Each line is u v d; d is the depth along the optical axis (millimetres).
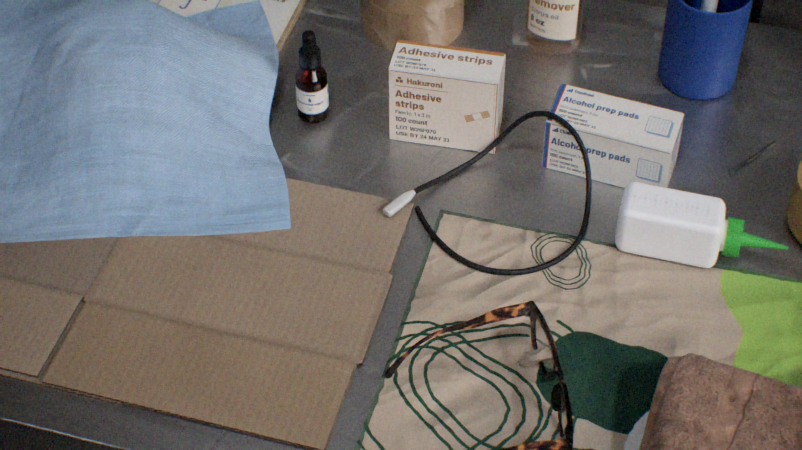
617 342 1139
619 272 1195
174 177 1251
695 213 1178
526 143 1317
